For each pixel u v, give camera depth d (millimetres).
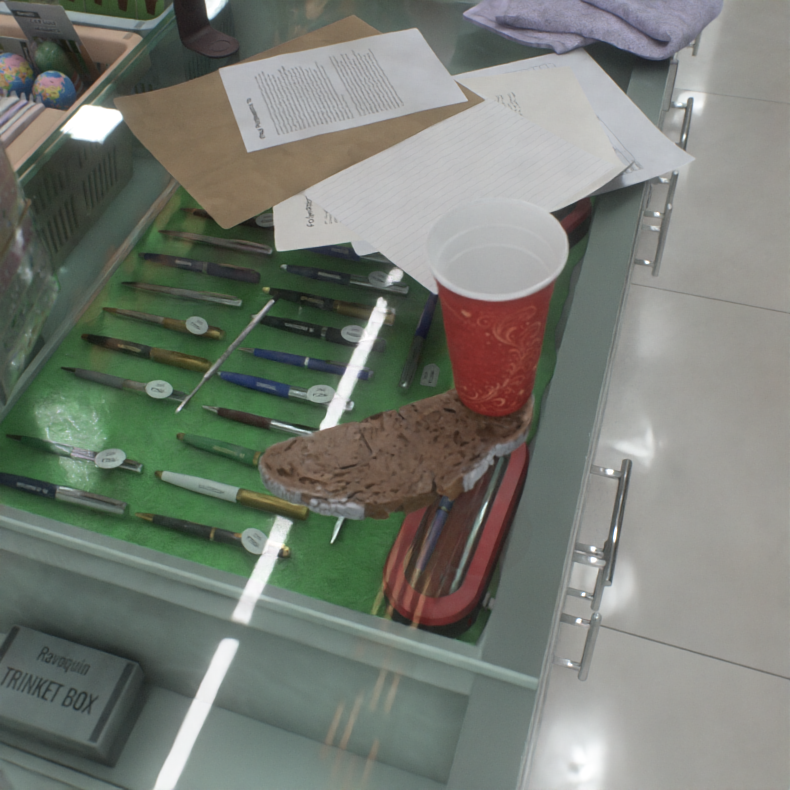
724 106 2405
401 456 543
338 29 925
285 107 828
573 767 1302
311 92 844
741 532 1546
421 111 812
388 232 704
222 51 901
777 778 1280
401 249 691
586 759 1309
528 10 891
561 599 742
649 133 778
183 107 840
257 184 755
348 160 769
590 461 833
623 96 818
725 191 2165
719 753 1306
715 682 1375
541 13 882
